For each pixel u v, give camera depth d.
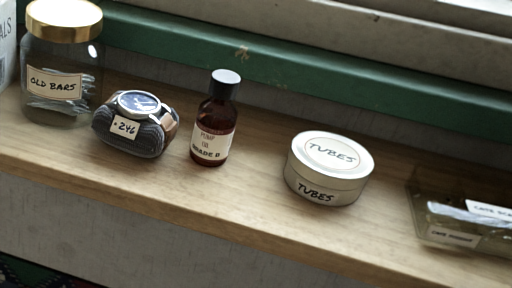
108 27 0.524
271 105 0.563
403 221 0.447
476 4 0.471
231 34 0.514
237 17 0.514
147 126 0.457
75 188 0.458
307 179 0.446
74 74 0.463
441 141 0.528
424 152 0.530
